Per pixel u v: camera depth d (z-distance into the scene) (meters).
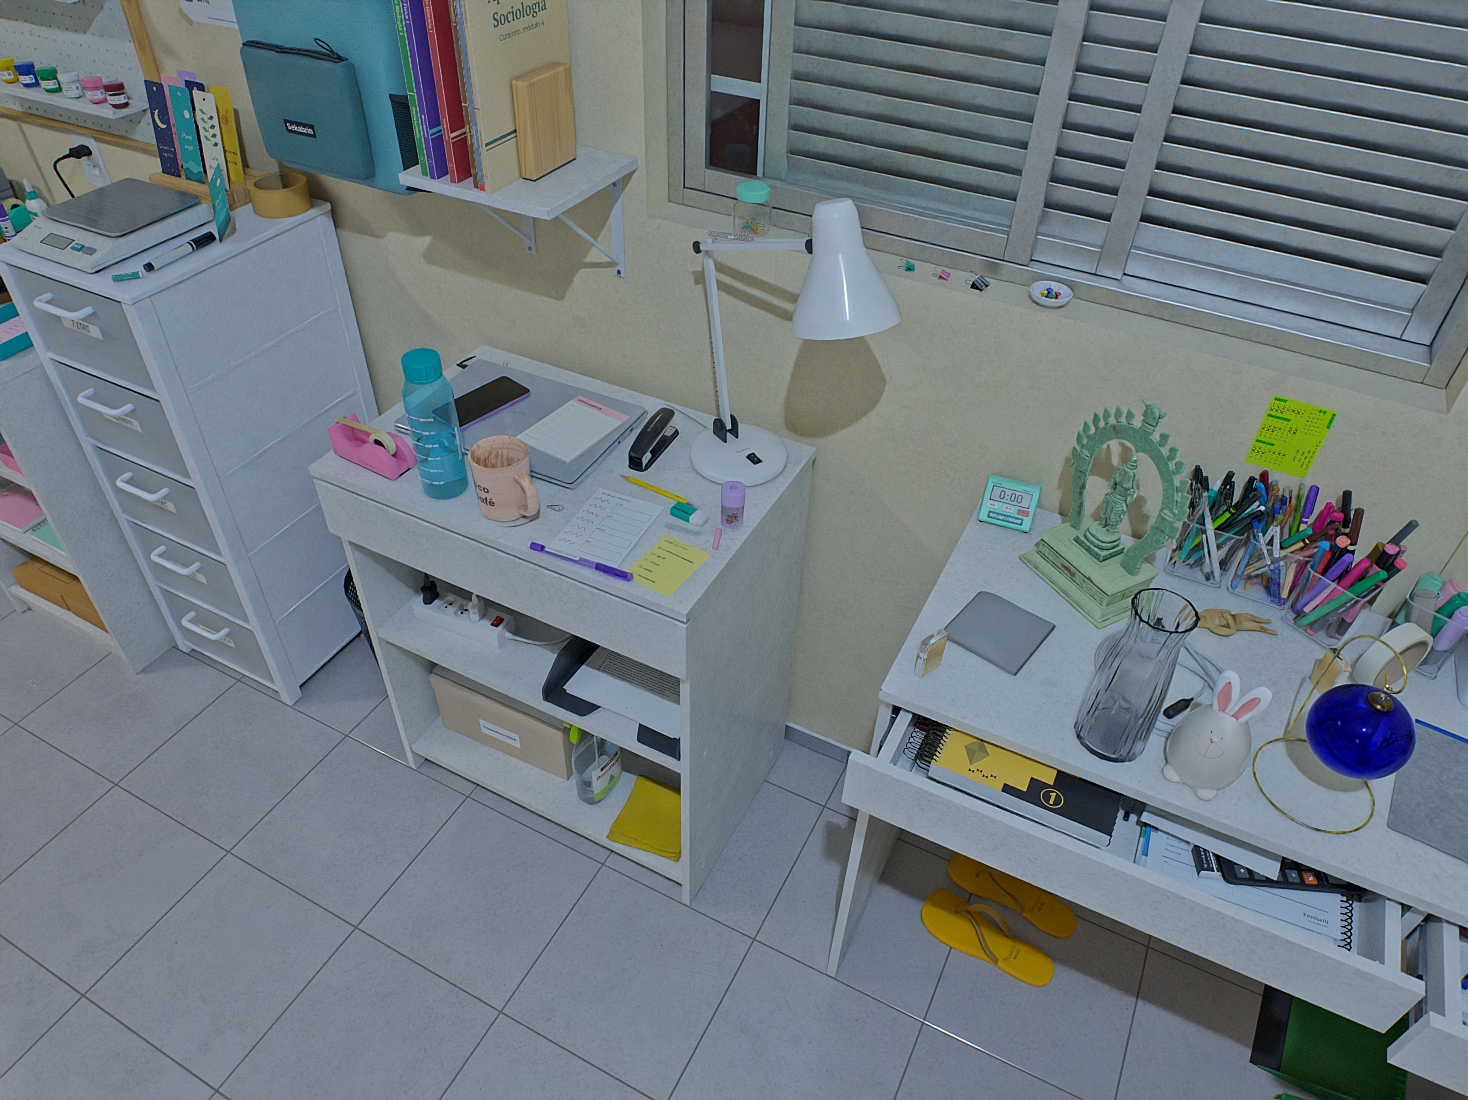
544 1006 1.645
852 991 1.680
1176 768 1.084
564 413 1.567
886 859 1.839
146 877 1.796
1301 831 1.051
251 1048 1.578
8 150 2.157
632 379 1.697
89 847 1.838
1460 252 1.131
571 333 1.700
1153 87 1.161
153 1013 1.613
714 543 1.367
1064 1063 1.597
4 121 2.102
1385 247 1.165
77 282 1.517
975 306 1.332
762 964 1.712
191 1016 1.612
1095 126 1.224
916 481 1.547
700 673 1.415
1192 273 1.285
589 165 1.407
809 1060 1.592
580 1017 1.634
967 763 1.145
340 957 1.697
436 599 1.742
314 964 1.686
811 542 1.726
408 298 1.838
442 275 1.762
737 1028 1.628
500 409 1.571
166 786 1.946
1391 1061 0.974
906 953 1.733
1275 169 1.173
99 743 2.018
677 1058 1.589
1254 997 1.686
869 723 1.937
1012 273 1.346
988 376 1.384
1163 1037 1.632
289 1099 1.522
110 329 1.770
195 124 1.723
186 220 1.633
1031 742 1.133
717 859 1.863
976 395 1.410
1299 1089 1.572
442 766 2.003
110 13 1.728
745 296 1.493
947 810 1.113
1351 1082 1.578
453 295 1.778
